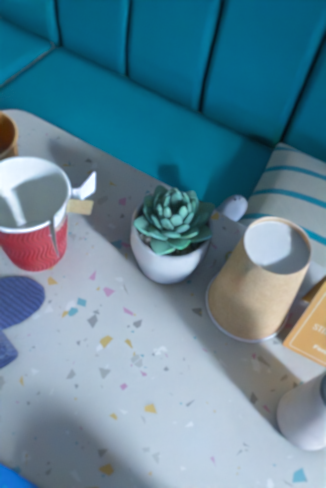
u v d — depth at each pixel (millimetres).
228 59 951
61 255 491
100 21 1059
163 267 448
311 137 966
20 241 422
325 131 940
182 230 431
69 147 587
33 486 377
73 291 480
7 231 401
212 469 400
